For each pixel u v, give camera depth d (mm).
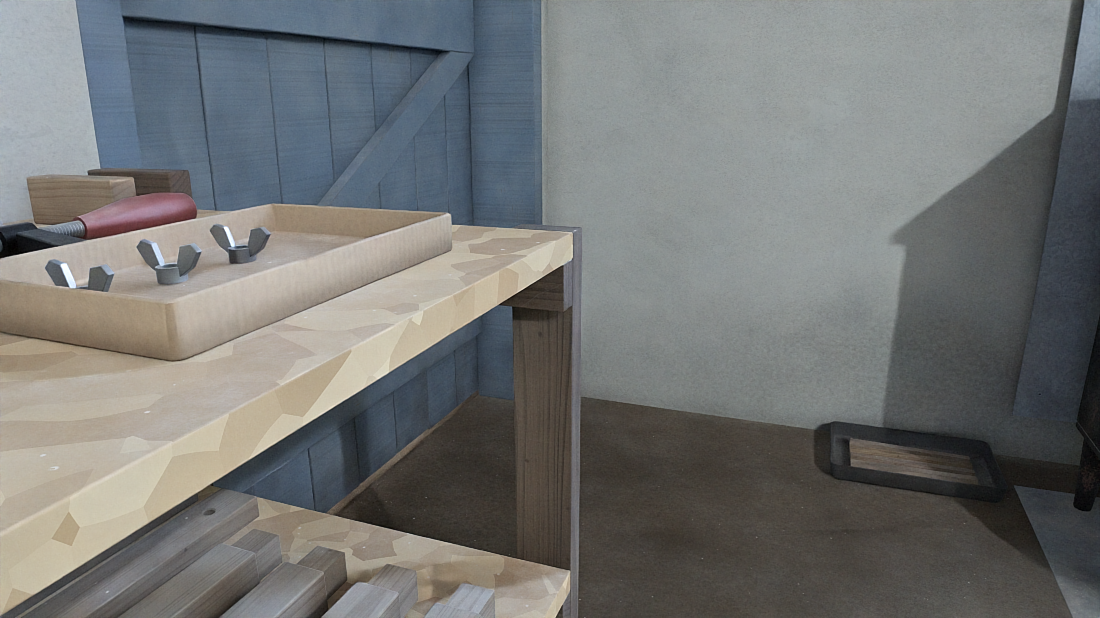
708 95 1448
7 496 159
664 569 1092
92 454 179
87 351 254
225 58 915
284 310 288
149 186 539
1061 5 1200
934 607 999
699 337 1589
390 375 1323
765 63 1394
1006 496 1278
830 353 1497
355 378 261
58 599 482
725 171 1476
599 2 1474
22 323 266
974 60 1269
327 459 1203
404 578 495
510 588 530
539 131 1540
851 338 1474
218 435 201
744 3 1379
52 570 157
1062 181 1244
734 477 1358
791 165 1427
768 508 1253
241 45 938
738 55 1408
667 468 1393
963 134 1306
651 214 1554
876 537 1165
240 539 538
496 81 1513
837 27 1333
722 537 1171
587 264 1636
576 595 572
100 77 598
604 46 1494
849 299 1455
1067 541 1139
